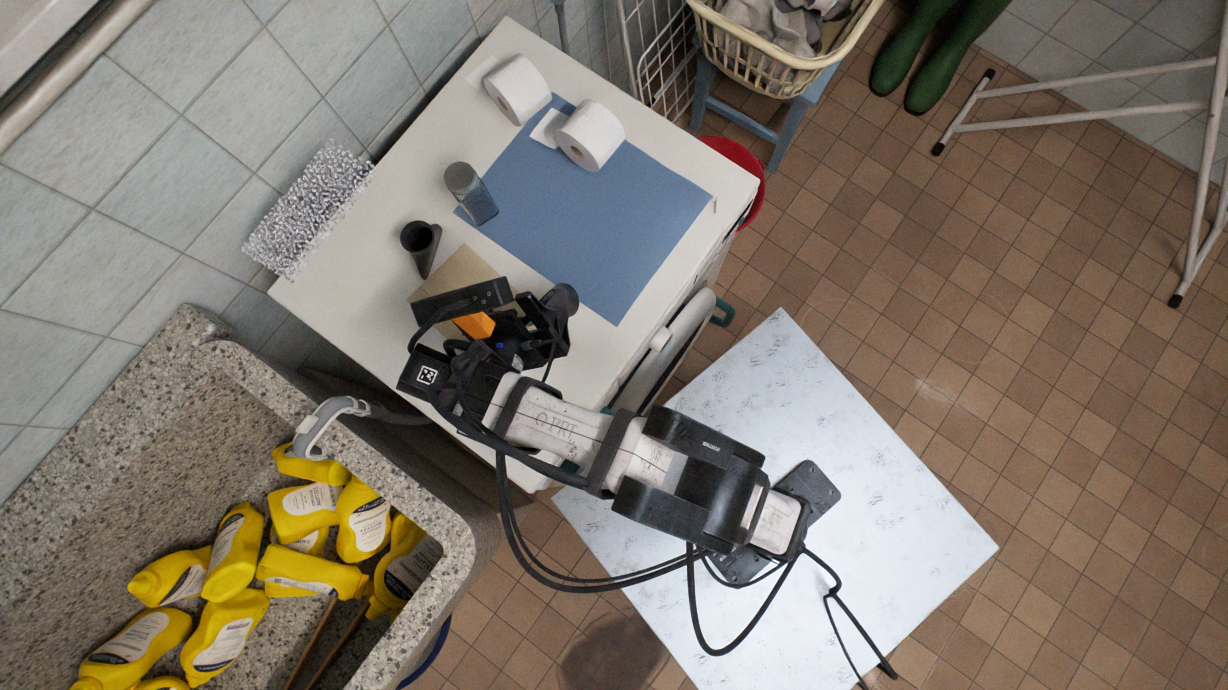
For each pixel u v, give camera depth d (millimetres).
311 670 1130
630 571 869
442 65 1146
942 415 1762
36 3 435
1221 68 1294
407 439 1322
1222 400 1761
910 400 1771
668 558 872
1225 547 1684
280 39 836
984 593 1668
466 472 1436
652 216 971
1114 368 1782
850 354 1799
